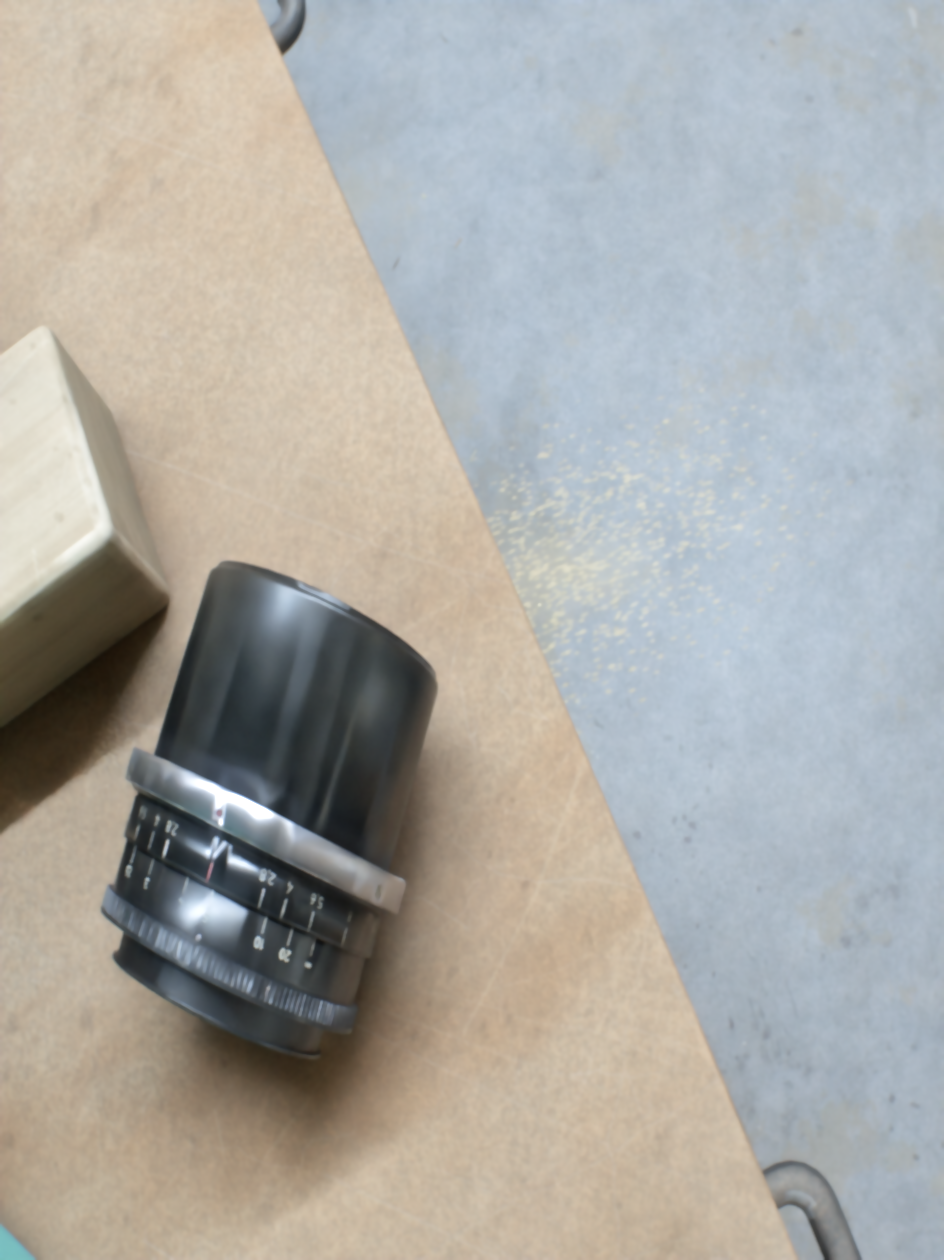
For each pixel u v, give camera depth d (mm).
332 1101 215
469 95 1274
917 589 1112
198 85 266
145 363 251
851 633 1109
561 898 219
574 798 223
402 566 236
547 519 1161
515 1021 215
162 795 175
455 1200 209
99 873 228
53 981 225
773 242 1203
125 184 262
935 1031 1024
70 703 236
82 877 228
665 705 1112
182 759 180
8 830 232
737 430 1163
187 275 255
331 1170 213
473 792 225
